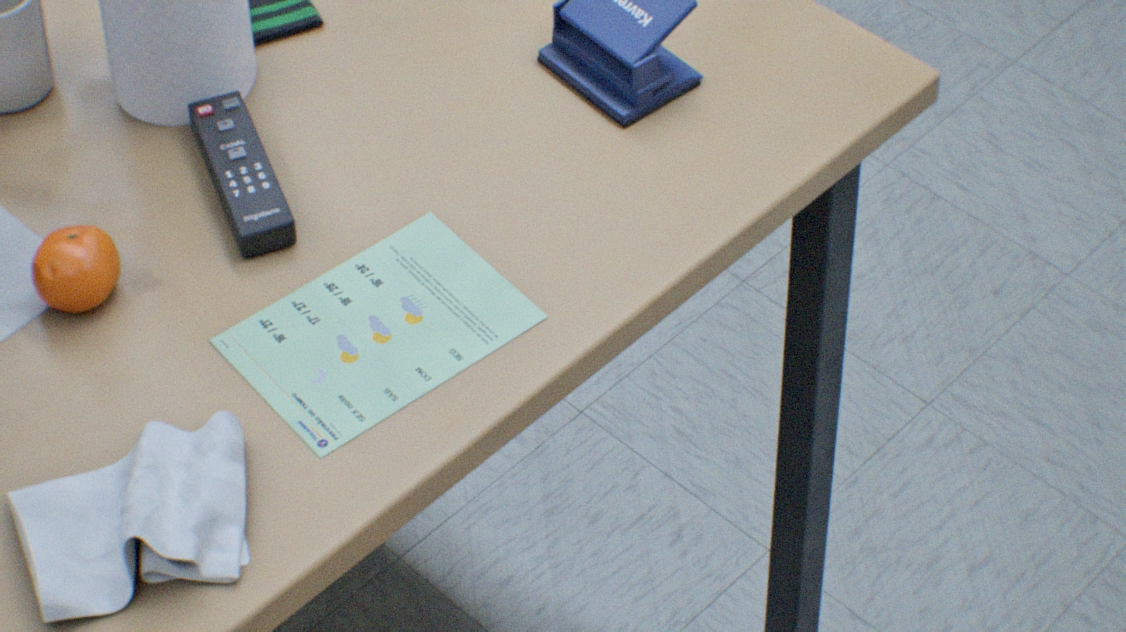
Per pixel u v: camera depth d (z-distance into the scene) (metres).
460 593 2.453
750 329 2.735
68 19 1.923
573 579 2.463
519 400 1.585
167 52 1.765
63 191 1.759
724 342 2.720
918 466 2.568
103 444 1.564
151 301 1.666
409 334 1.634
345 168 1.770
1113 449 2.578
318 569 1.487
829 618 2.415
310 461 1.548
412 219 1.724
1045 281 2.783
